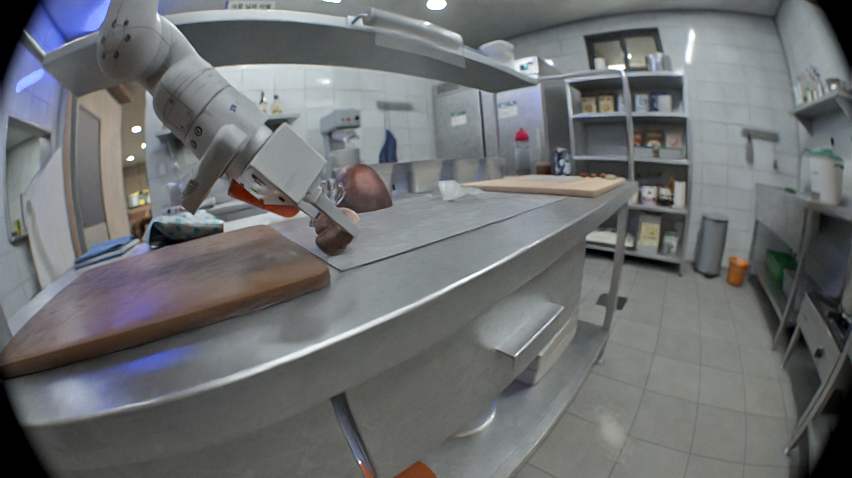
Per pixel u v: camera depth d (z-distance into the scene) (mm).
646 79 1755
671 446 547
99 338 83
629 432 701
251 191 275
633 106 2159
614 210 573
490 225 375
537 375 856
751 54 921
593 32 2193
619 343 1243
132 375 81
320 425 149
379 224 430
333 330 150
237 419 102
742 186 1427
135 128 3378
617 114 1977
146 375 85
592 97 2353
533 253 280
